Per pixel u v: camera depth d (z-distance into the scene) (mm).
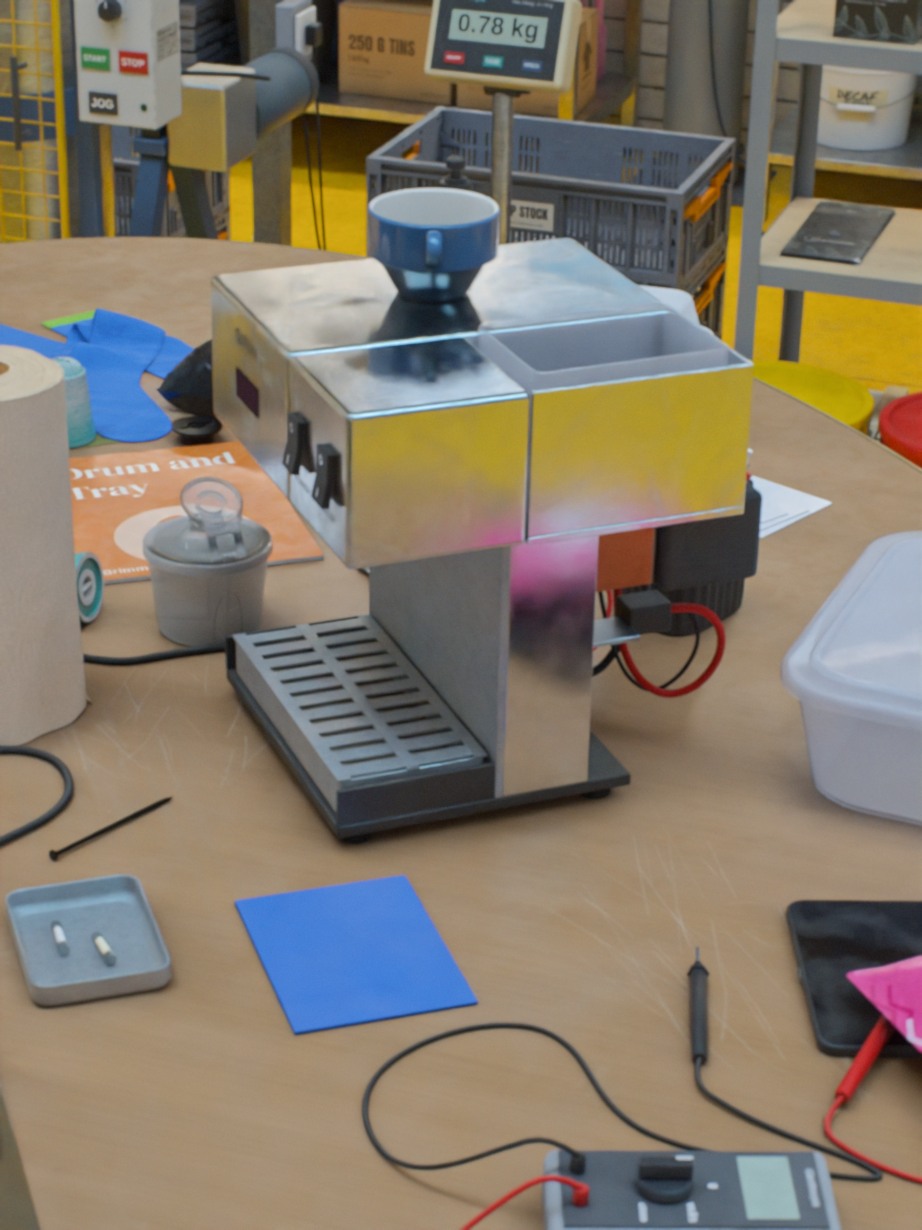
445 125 5127
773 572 2250
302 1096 1559
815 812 1878
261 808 1867
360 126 7296
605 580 1805
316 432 1713
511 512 1724
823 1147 1519
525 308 1841
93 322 2715
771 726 1995
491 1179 1491
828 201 4893
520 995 1660
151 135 4462
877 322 5882
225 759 1931
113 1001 1645
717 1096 1558
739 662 2093
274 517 2323
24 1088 1561
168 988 1659
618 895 1771
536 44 4424
